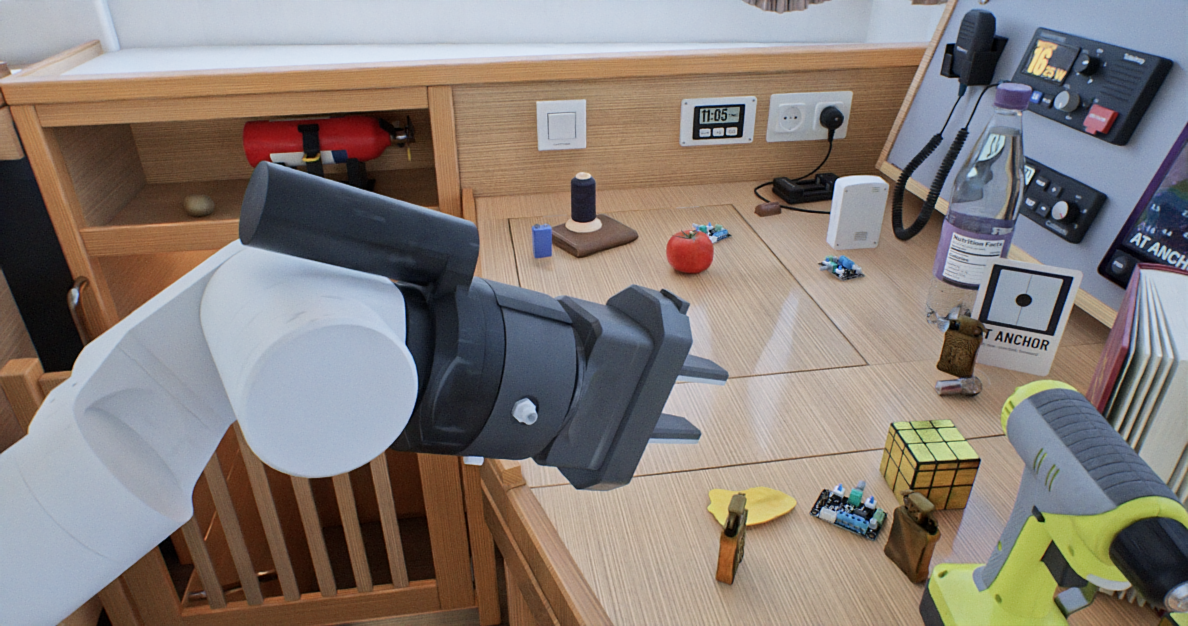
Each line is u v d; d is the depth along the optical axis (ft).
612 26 4.832
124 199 4.655
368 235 1.018
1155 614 1.866
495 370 1.108
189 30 4.894
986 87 3.370
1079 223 2.899
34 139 3.816
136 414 1.074
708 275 3.492
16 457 0.914
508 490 2.281
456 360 1.068
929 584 1.815
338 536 9.047
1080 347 2.935
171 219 4.465
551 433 1.206
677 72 4.136
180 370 1.112
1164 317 1.759
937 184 3.528
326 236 0.987
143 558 4.215
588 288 3.389
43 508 0.886
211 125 4.885
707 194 4.384
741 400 2.655
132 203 4.696
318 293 0.946
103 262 4.361
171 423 1.101
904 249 3.723
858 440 2.460
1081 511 1.301
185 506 1.041
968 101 3.663
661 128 4.329
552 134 4.222
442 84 3.983
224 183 4.996
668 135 4.355
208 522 5.610
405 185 4.929
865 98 4.425
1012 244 3.248
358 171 4.595
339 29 4.883
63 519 0.891
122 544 0.935
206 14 4.858
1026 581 1.559
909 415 2.572
